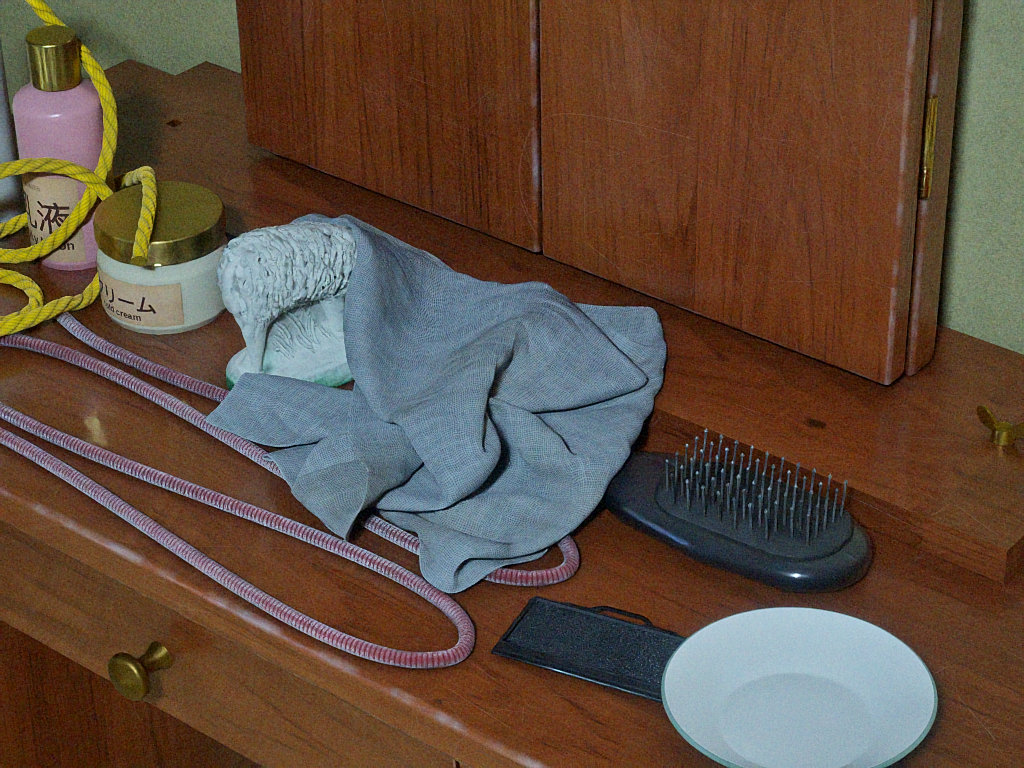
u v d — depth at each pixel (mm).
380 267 1267
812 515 1142
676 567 1147
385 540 1169
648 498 1161
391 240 1318
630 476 1176
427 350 1266
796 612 1078
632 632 1096
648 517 1153
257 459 1219
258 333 1250
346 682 1095
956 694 1068
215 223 1314
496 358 1185
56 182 1356
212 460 1227
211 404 1269
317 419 1231
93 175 1346
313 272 1246
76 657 1250
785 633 1075
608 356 1229
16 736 1422
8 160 1407
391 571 1139
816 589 1118
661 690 1034
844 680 1062
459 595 1132
